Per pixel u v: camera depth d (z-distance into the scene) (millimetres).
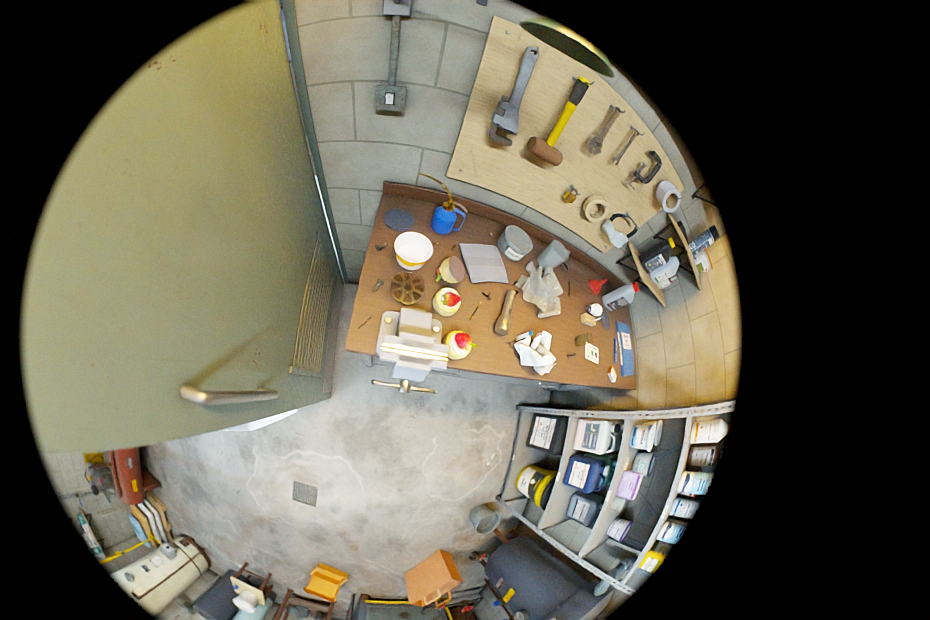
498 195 567
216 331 297
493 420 1350
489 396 1393
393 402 1373
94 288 57
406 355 417
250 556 930
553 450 902
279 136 318
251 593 538
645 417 300
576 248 615
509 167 423
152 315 153
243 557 910
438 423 1344
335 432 1312
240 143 213
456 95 257
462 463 1272
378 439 1310
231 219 281
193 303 233
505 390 1404
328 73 218
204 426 251
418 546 1080
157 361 164
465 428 1336
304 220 633
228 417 325
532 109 198
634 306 607
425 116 351
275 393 440
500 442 1307
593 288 623
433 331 545
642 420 385
